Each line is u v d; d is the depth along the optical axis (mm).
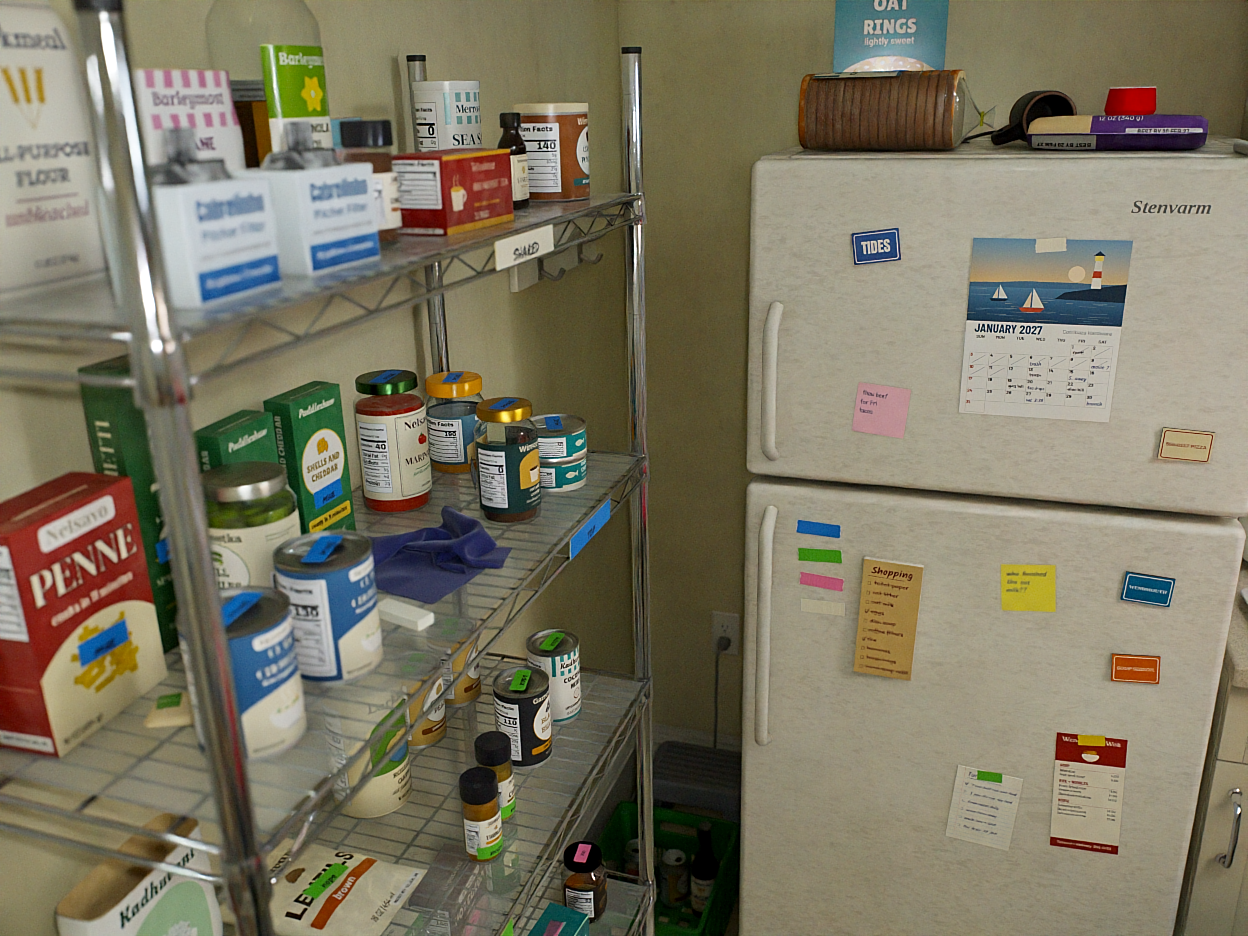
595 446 2354
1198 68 1955
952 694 1695
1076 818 1692
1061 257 1439
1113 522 1531
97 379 634
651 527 2625
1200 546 1501
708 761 2620
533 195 1292
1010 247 1455
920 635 1680
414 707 1442
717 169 2295
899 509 1626
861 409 1594
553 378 2089
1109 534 1536
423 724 1454
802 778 1835
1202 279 1394
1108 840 1687
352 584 914
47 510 822
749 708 1824
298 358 1306
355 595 919
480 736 1300
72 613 839
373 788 1312
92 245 792
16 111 717
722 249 2347
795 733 1811
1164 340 1432
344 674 932
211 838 1228
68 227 766
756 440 1665
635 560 1562
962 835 1768
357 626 927
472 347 1747
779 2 2149
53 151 748
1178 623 1545
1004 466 1554
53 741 833
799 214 1534
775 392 1581
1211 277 1390
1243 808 1741
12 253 725
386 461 1283
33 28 730
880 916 1873
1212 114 1971
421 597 1090
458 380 1421
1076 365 1476
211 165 698
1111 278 1427
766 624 1702
